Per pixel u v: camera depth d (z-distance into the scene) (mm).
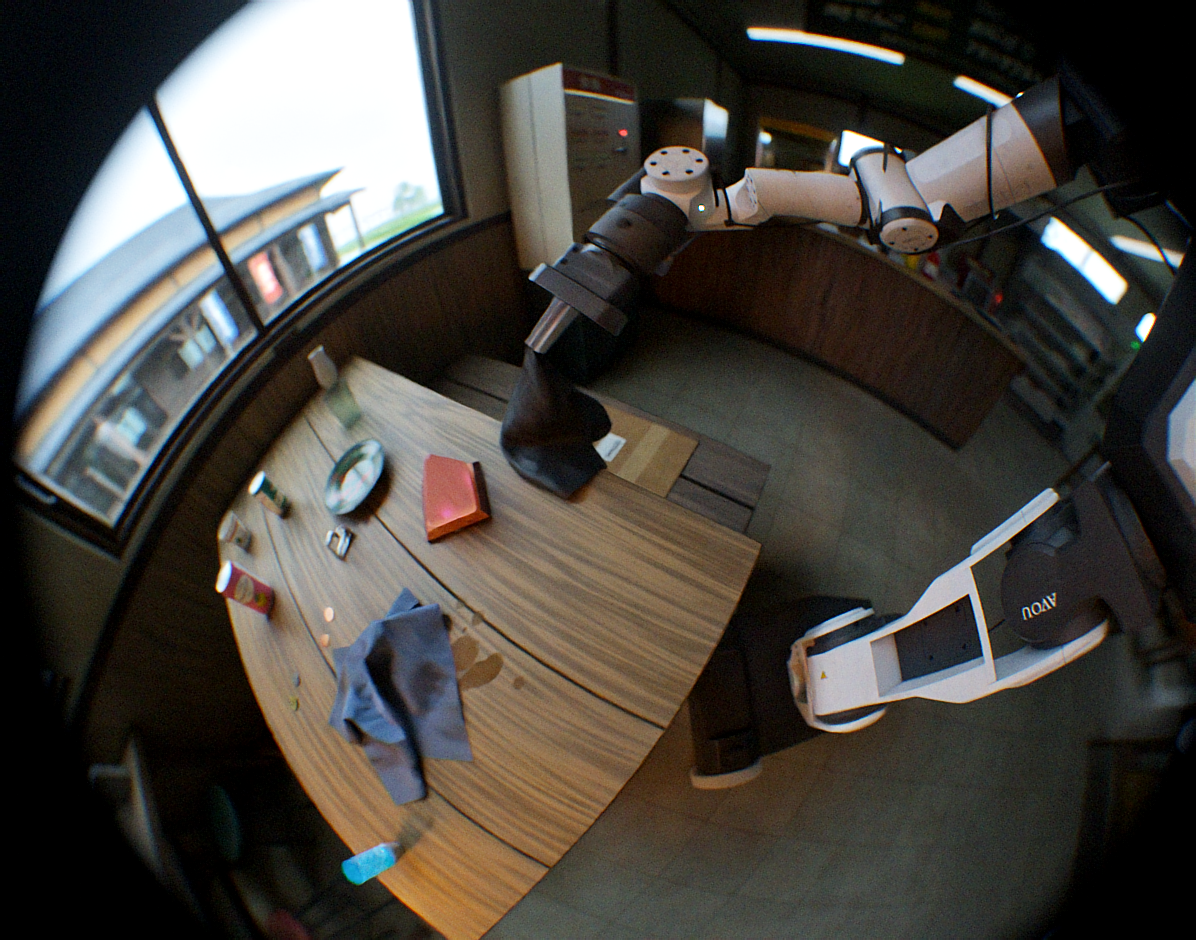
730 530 414
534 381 379
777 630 840
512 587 376
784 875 413
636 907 386
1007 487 1269
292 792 381
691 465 841
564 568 390
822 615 850
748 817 606
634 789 706
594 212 969
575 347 1441
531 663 326
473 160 651
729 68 1057
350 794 172
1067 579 80
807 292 1423
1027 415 1757
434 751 247
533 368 363
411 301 866
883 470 1348
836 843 454
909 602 980
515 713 291
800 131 712
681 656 332
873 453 1407
